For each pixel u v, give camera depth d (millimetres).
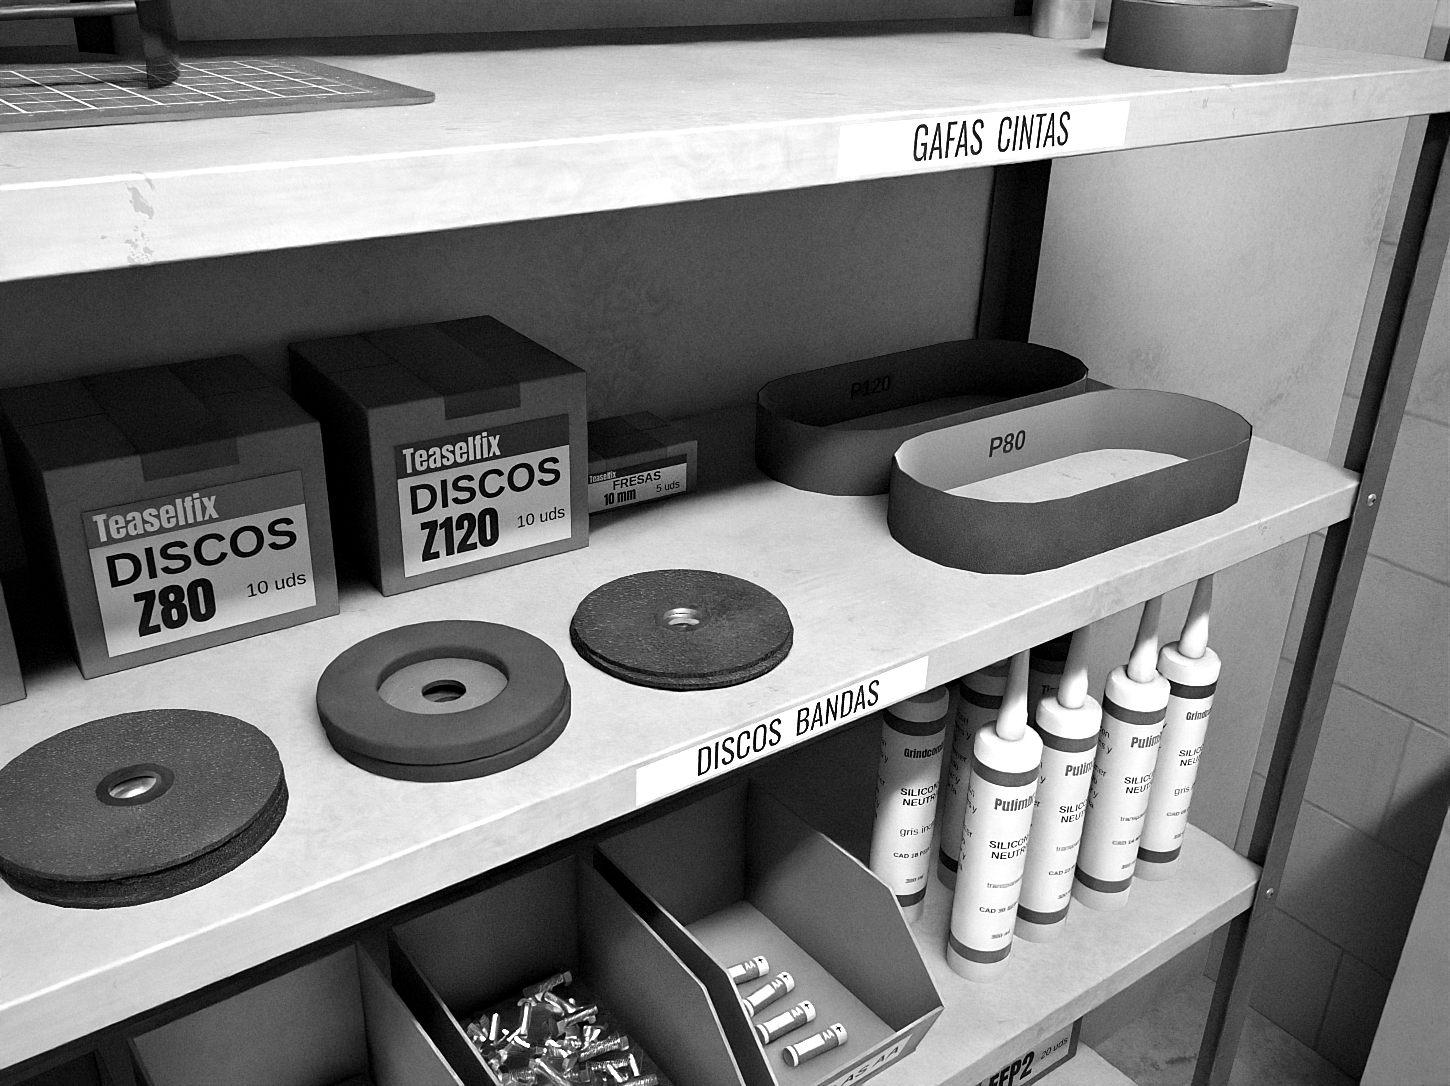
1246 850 2092
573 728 694
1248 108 775
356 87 606
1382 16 1524
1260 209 1518
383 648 717
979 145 655
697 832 1078
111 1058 974
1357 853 1936
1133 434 1072
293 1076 918
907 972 985
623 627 772
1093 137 703
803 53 831
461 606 807
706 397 1132
